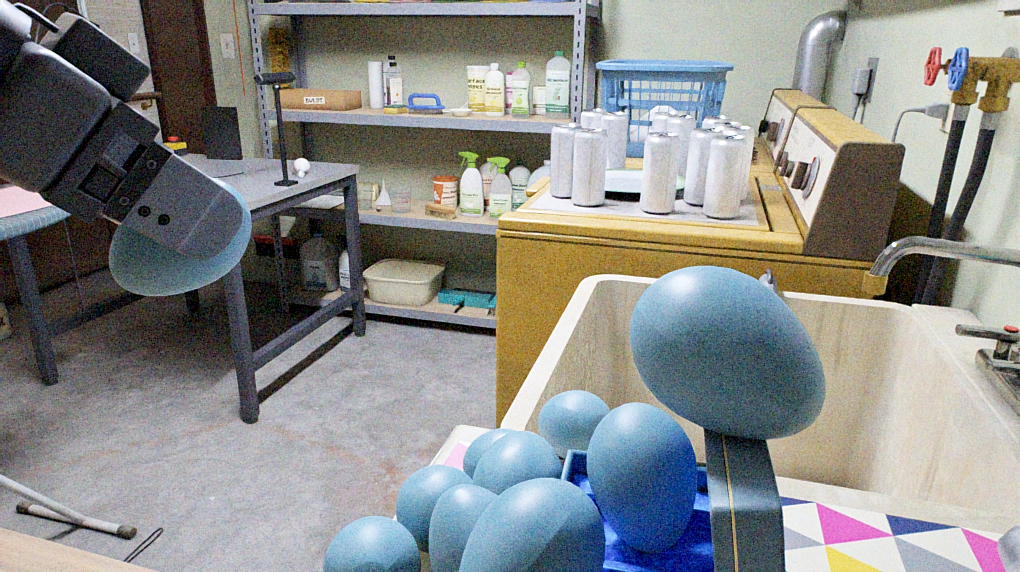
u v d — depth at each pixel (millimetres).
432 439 2243
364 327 3017
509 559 280
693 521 386
